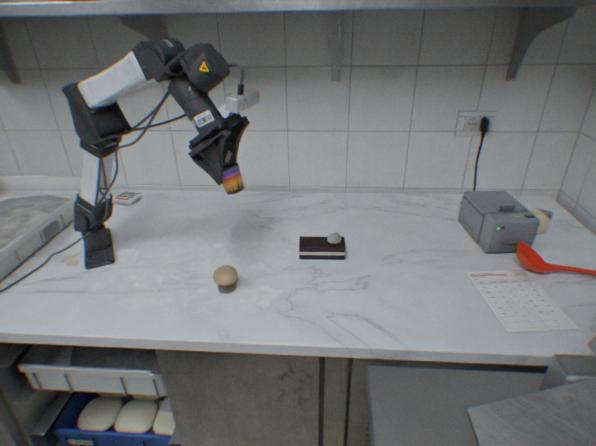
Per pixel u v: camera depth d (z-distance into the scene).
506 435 0.571
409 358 0.779
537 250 1.065
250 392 0.895
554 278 0.957
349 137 1.340
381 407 0.660
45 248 1.120
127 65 0.761
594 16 1.119
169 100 1.324
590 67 1.182
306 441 0.968
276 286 0.949
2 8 0.947
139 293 0.936
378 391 0.687
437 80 1.232
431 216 1.246
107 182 0.981
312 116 1.315
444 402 0.666
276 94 1.289
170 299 0.914
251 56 1.238
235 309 0.880
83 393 1.302
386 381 0.705
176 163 1.435
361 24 1.172
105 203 1.016
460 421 0.635
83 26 1.232
